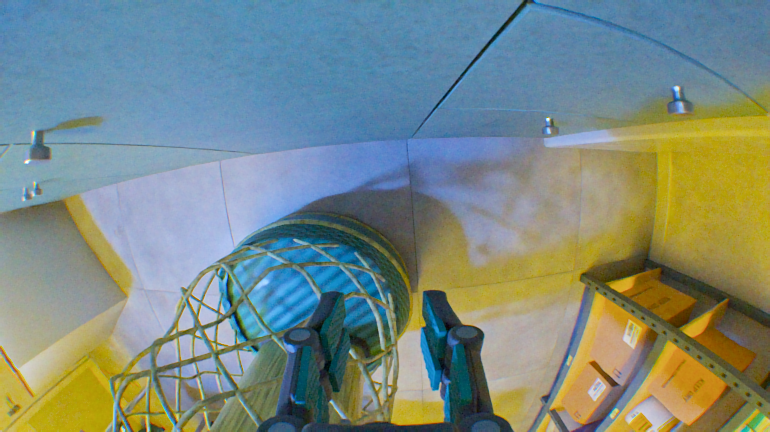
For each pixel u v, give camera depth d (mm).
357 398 467
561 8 78
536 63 154
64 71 52
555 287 906
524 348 969
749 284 344
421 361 966
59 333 437
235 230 836
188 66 111
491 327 935
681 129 264
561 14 84
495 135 646
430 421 1073
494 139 788
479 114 366
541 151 797
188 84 136
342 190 815
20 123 59
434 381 119
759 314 256
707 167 544
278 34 103
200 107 192
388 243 806
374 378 984
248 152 602
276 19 89
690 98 147
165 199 805
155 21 58
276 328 671
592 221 852
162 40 74
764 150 180
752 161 331
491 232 852
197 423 1139
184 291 401
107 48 58
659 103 194
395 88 228
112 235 830
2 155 72
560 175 815
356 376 531
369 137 591
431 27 112
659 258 824
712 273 529
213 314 909
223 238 841
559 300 920
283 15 86
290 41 114
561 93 226
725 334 396
